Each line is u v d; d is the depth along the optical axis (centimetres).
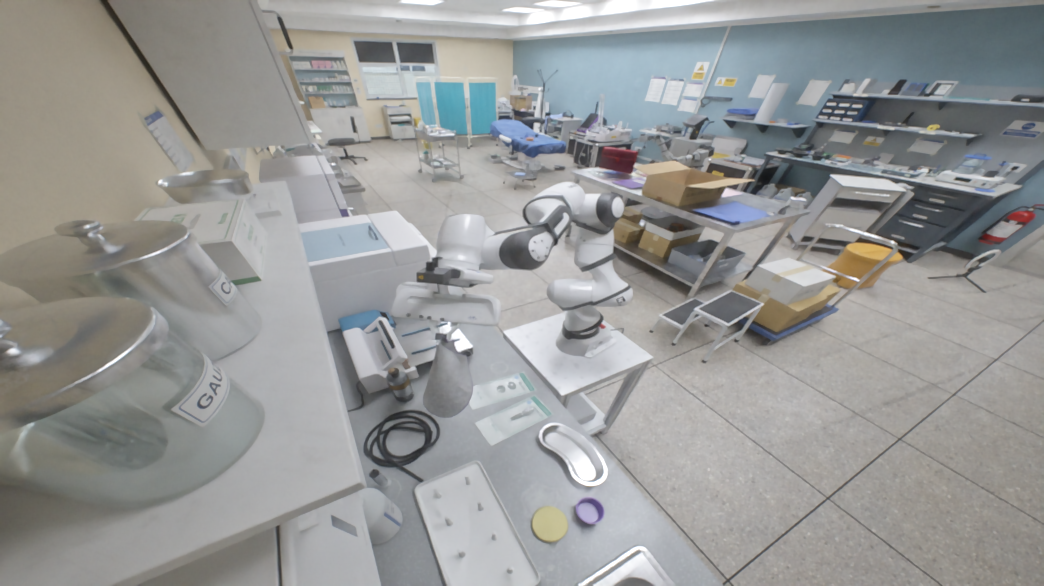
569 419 97.9
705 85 498.0
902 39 333.5
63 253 23.3
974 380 213.3
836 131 396.6
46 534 19.8
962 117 319.5
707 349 233.1
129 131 64.5
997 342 243.6
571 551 71.4
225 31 91.3
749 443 175.3
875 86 357.7
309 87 701.9
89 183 46.0
